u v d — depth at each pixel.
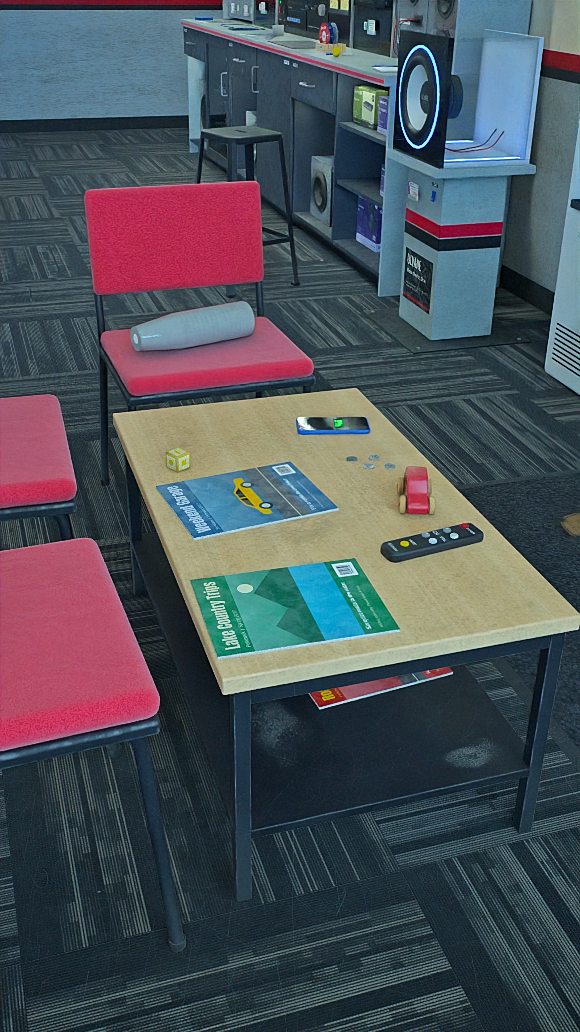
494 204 3.811
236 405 2.249
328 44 4.971
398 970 1.523
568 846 1.740
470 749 1.731
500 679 2.139
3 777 1.864
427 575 1.644
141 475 1.942
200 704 1.823
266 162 5.791
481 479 2.956
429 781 1.662
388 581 1.627
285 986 1.496
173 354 2.440
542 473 2.996
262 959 1.536
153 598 2.119
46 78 8.253
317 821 1.597
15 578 1.562
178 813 1.793
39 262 4.926
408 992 1.491
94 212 2.495
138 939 1.563
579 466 3.041
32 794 1.828
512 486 2.908
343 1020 1.450
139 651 1.415
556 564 2.538
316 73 4.839
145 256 2.571
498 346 3.966
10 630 1.443
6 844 1.725
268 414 2.208
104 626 1.455
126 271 2.567
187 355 2.435
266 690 1.445
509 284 4.603
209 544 1.720
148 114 8.614
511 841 1.748
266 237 5.426
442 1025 1.445
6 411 2.125
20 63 8.147
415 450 2.059
